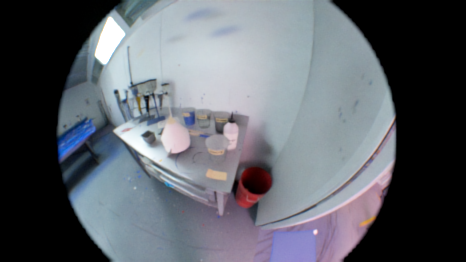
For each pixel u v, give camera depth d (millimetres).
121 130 579
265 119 658
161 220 668
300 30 246
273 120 642
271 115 627
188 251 458
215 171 366
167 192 983
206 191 441
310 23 185
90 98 1363
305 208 255
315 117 349
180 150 420
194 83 656
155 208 764
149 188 961
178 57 552
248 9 257
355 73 88
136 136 523
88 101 1298
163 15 309
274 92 536
